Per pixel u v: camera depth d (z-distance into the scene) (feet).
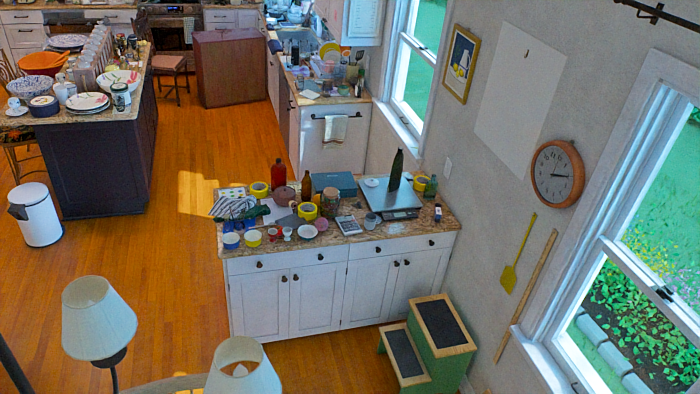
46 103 10.512
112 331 2.682
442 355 7.999
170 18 18.556
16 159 13.030
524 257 6.910
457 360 8.313
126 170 11.889
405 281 9.331
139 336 9.545
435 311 8.772
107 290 2.649
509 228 7.215
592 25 5.269
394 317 9.917
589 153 5.503
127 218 12.473
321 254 8.216
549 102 6.090
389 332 9.183
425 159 9.928
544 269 6.490
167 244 11.799
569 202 5.765
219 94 17.837
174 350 9.353
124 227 12.177
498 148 7.309
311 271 8.417
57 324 9.595
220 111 17.890
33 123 10.452
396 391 9.022
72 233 11.829
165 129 16.460
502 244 7.437
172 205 13.073
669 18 4.070
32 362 8.846
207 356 9.308
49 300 10.071
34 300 10.034
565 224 6.007
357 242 8.169
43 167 14.040
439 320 8.601
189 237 12.075
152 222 12.427
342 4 11.120
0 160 14.156
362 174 14.235
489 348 8.085
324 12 12.939
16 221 12.010
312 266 8.347
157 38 19.728
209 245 11.896
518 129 6.778
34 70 11.677
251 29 17.994
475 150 7.970
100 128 11.064
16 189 10.836
